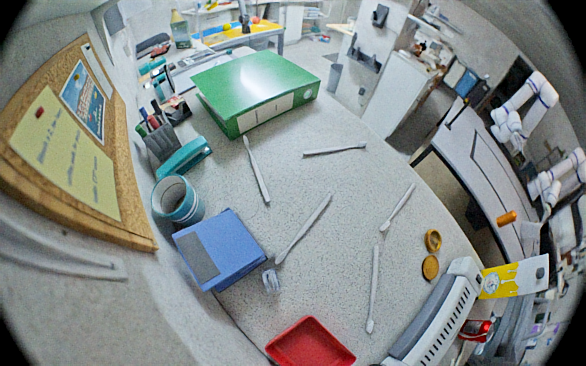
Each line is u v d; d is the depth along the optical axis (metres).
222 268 0.235
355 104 1.648
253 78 0.462
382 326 0.262
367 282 0.310
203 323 0.181
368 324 0.263
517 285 0.120
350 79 1.501
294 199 0.386
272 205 0.376
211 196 0.376
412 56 1.023
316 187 0.402
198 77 0.466
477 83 1.741
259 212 0.368
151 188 0.332
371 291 0.296
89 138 0.127
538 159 1.084
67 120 0.084
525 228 0.458
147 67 0.718
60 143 0.070
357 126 0.504
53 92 0.057
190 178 0.392
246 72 0.478
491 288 0.201
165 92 0.531
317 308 0.285
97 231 0.097
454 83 2.171
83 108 0.121
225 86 0.440
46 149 0.050
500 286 0.174
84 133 0.117
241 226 0.298
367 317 0.274
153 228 0.242
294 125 0.485
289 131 0.473
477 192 0.624
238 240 0.278
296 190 0.396
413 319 0.262
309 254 0.334
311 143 0.459
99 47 0.217
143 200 0.261
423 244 0.348
